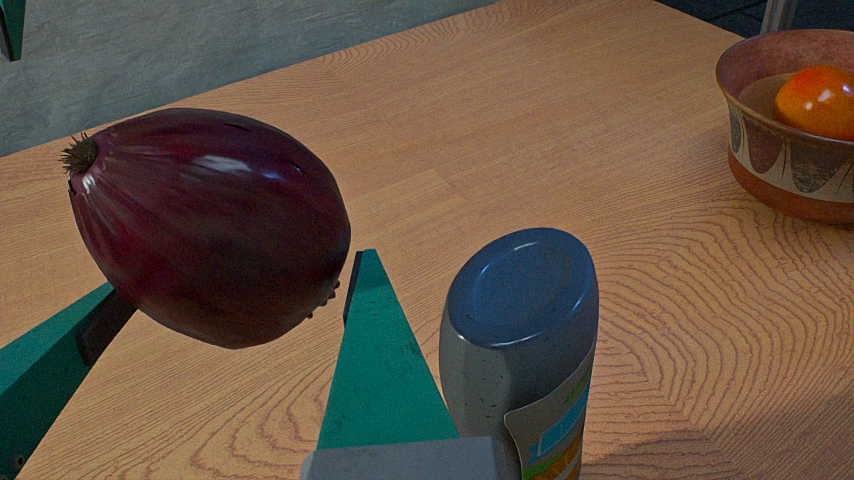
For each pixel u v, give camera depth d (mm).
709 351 411
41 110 728
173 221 125
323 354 438
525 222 522
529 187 557
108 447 397
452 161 597
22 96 711
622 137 601
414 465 80
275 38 812
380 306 130
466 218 533
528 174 571
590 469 359
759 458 354
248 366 436
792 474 345
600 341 425
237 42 792
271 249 133
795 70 514
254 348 448
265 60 821
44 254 548
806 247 472
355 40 865
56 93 726
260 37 802
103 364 449
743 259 469
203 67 789
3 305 504
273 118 688
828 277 448
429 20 900
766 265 462
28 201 612
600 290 459
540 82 694
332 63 775
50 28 688
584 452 367
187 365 442
